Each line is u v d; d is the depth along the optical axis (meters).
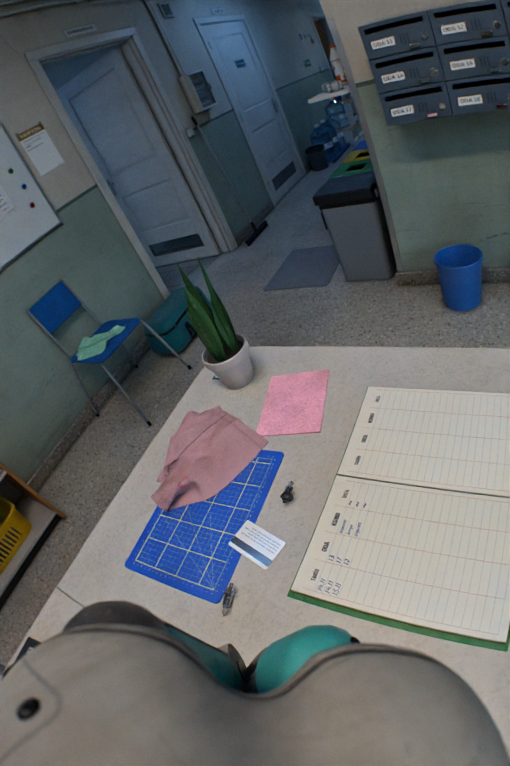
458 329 1.862
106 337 2.193
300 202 4.100
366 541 0.553
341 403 0.787
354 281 2.531
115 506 0.812
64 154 2.185
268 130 4.134
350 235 2.288
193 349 2.662
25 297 2.096
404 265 2.211
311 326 2.344
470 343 1.766
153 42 2.627
